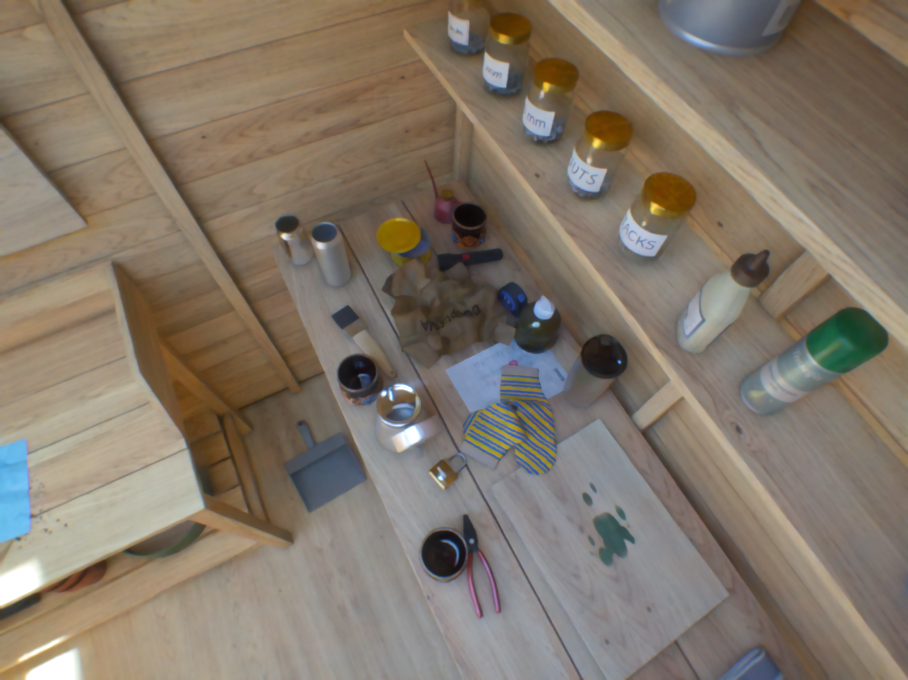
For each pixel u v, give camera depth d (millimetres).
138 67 831
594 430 1050
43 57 753
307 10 889
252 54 905
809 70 399
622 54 407
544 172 746
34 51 741
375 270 1231
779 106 376
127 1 750
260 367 1779
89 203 983
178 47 836
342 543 1746
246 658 1573
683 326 602
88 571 1339
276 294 1496
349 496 1821
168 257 1188
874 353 436
